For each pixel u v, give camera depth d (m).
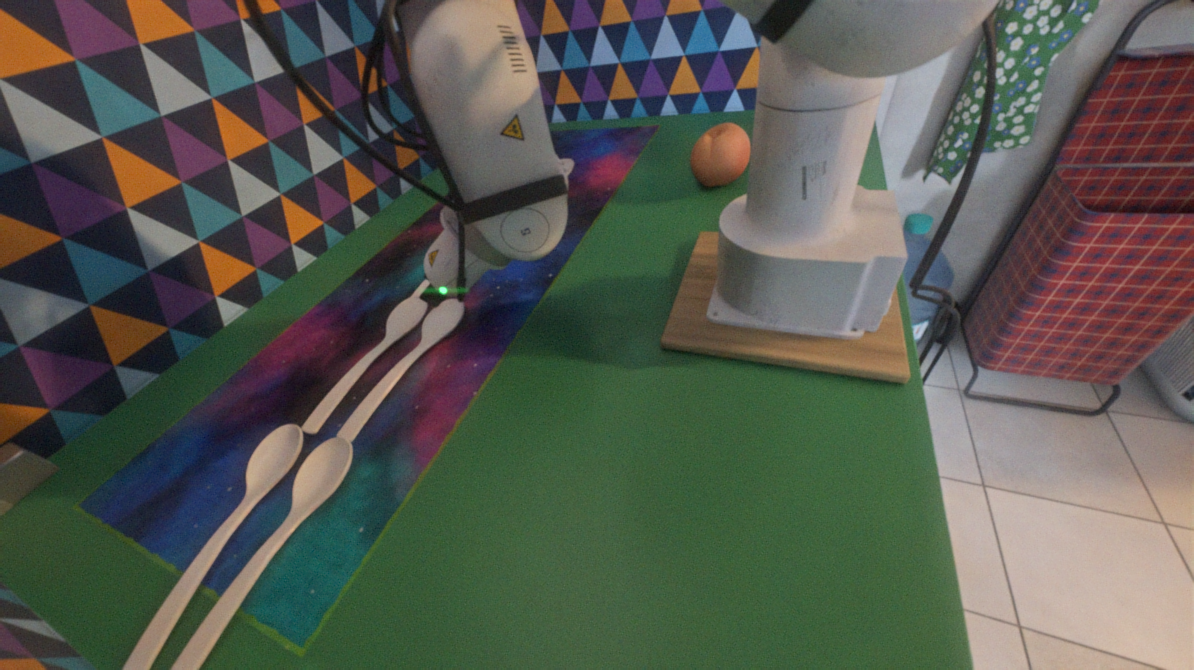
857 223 0.342
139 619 0.301
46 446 0.440
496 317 0.478
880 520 0.262
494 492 0.323
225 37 0.528
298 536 0.325
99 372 0.468
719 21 0.727
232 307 0.577
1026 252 1.073
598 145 0.807
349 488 0.348
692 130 0.779
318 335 0.515
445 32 0.242
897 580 0.239
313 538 0.321
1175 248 0.875
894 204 0.352
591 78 0.867
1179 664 0.818
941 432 1.226
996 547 1.004
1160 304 0.953
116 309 0.474
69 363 0.447
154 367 0.511
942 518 0.257
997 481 1.107
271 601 0.293
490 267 0.391
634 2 0.752
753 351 0.363
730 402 0.343
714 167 0.564
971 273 1.360
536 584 0.271
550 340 0.436
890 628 0.225
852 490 0.278
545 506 0.308
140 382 0.501
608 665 0.235
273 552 0.309
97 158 0.444
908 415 0.308
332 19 0.643
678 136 0.770
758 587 0.249
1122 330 1.019
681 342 0.386
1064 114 1.029
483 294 0.516
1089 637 0.867
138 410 0.474
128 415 0.471
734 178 0.581
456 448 0.359
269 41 0.189
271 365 0.488
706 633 0.237
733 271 0.371
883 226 0.333
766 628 0.234
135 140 0.468
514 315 0.475
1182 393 1.120
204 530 0.344
